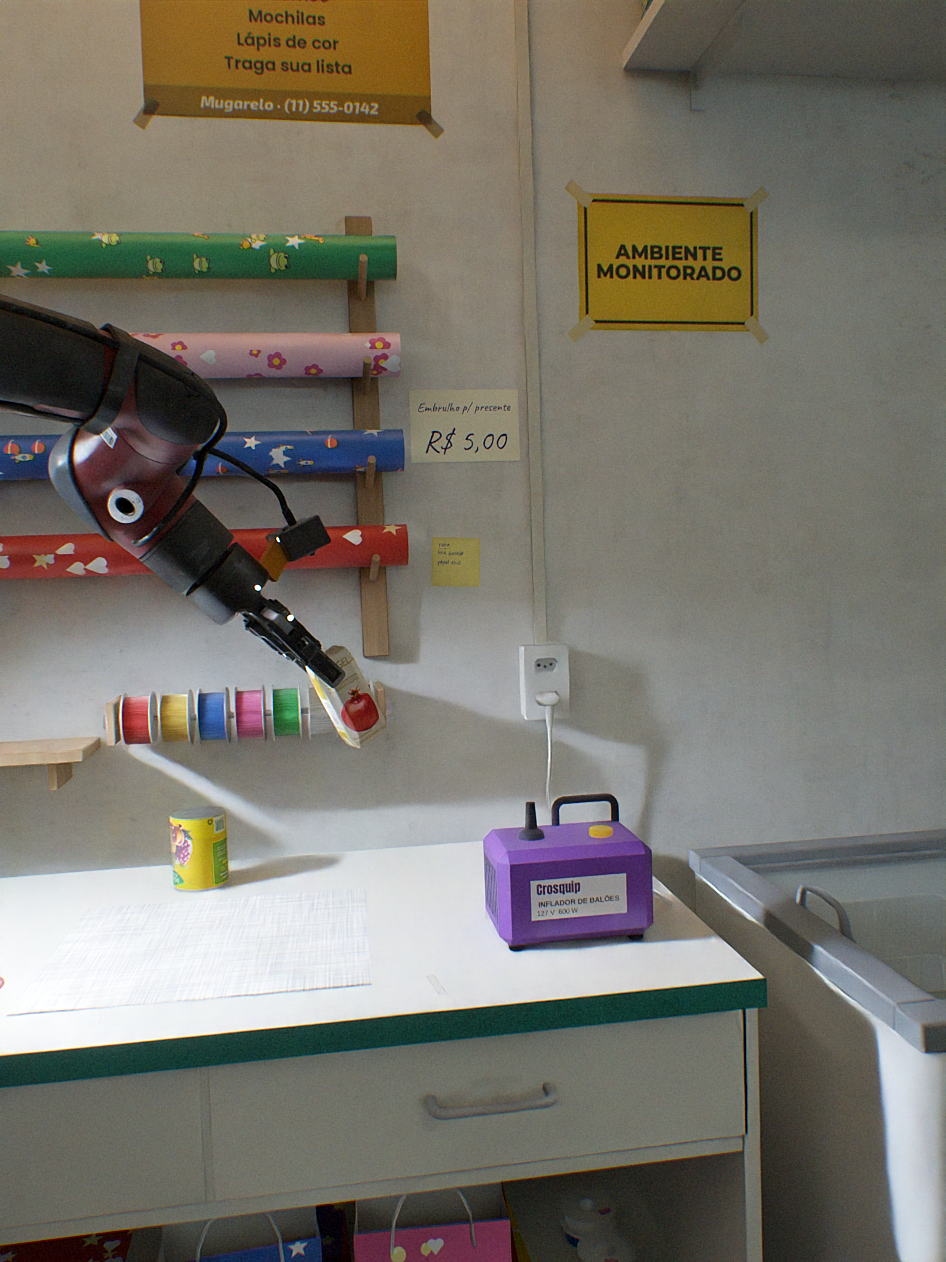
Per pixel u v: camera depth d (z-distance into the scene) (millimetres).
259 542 1449
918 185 1651
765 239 1617
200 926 1246
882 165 1640
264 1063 989
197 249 1412
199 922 1260
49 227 1456
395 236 1530
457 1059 1018
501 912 1129
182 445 885
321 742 1557
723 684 1650
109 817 1516
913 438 1675
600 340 1587
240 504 1518
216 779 1537
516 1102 997
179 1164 982
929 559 1692
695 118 1589
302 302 1515
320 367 1455
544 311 1571
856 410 1658
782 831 1681
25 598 1480
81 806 1509
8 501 1469
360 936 1193
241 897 1351
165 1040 952
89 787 1509
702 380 1615
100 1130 969
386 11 1508
